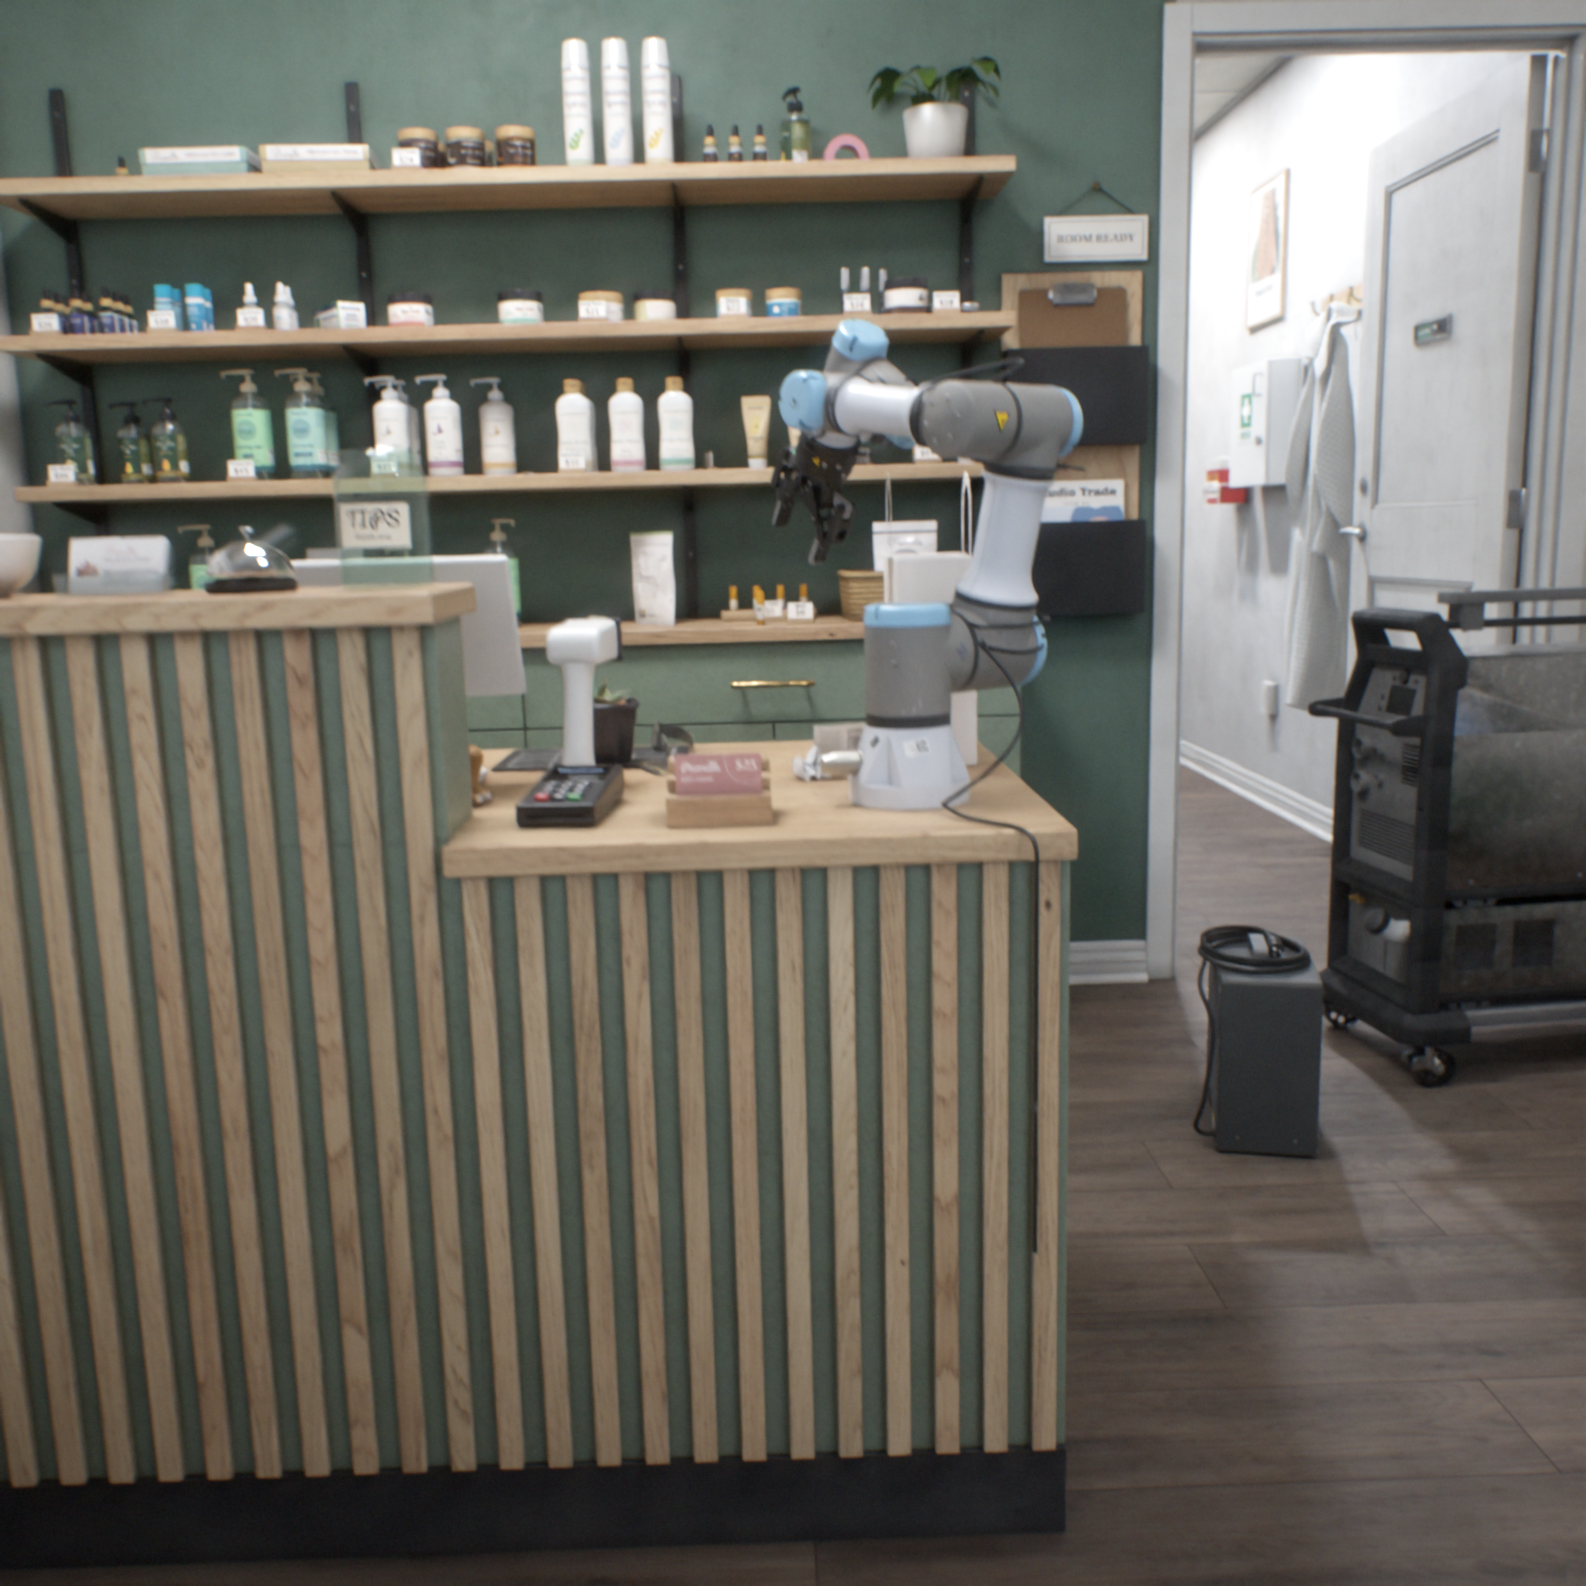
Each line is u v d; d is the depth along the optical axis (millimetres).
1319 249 4803
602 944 1432
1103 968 3391
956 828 1406
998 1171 1464
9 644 1370
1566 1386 1777
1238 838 4876
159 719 1381
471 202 2995
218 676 1379
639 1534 1536
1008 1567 1494
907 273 3127
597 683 2935
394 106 3049
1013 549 1541
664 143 2881
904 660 1495
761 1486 1529
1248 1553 1505
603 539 3212
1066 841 1392
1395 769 2777
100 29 3013
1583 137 3105
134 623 1320
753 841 1386
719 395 3164
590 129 2883
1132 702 3298
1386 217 3904
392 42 3028
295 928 1423
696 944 1417
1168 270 3124
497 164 2900
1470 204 3483
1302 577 4523
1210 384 5959
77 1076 1428
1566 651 2735
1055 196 3105
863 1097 1464
